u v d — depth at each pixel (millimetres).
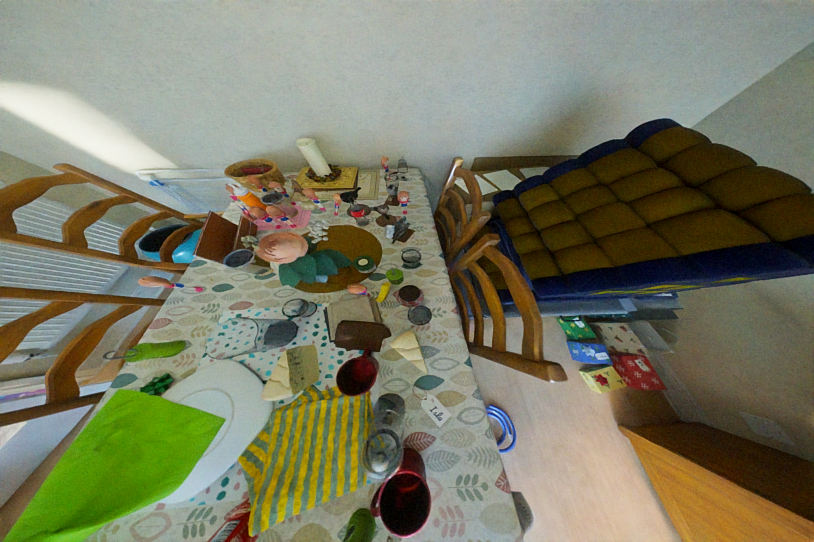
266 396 347
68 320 945
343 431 385
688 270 363
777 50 631
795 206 310
